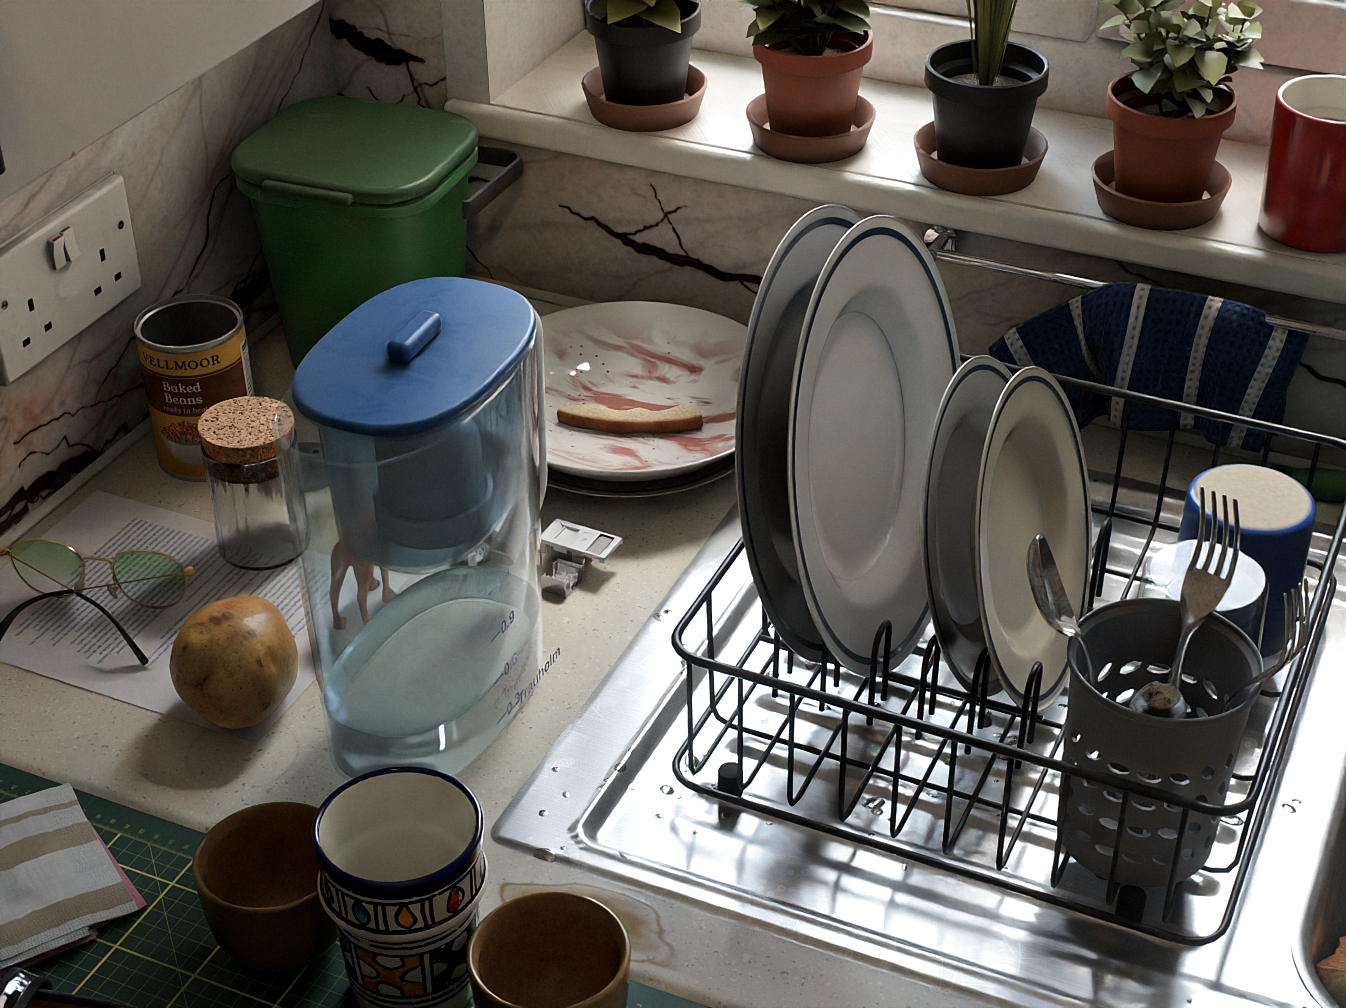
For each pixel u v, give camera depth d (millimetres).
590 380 1520
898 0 1580
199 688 1201
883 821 1174
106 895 1109
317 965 1074
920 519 1158
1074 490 1258
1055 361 1437
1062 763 1036
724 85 1604
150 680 1268
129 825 1161
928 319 1268
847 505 1205
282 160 1455
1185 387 1413
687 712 1131
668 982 1068
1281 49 1471
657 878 1124
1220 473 1249
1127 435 1488
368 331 1126
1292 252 1374
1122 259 1412
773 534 1185
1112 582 1358
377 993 1017
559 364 1522
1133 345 1403
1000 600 1178
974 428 1219
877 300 1215
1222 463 1458
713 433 1461
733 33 1642
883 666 1206
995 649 1135
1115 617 1097
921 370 1274
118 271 1417
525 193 1612
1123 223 1412
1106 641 1104
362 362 1100
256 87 1533
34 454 1395
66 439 1424
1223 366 1387
